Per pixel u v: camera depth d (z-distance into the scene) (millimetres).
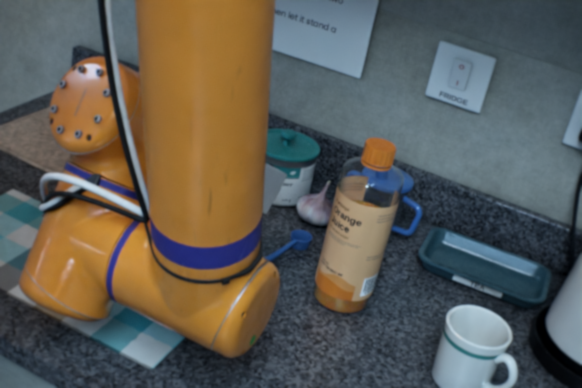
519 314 1037
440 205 1199
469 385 852
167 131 557
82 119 710
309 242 1074
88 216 733
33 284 738
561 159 1107
